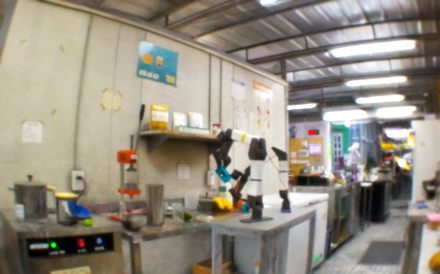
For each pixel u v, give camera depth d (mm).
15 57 1406
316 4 2820
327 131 8438
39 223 1093
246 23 3445
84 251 1127
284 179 2026
